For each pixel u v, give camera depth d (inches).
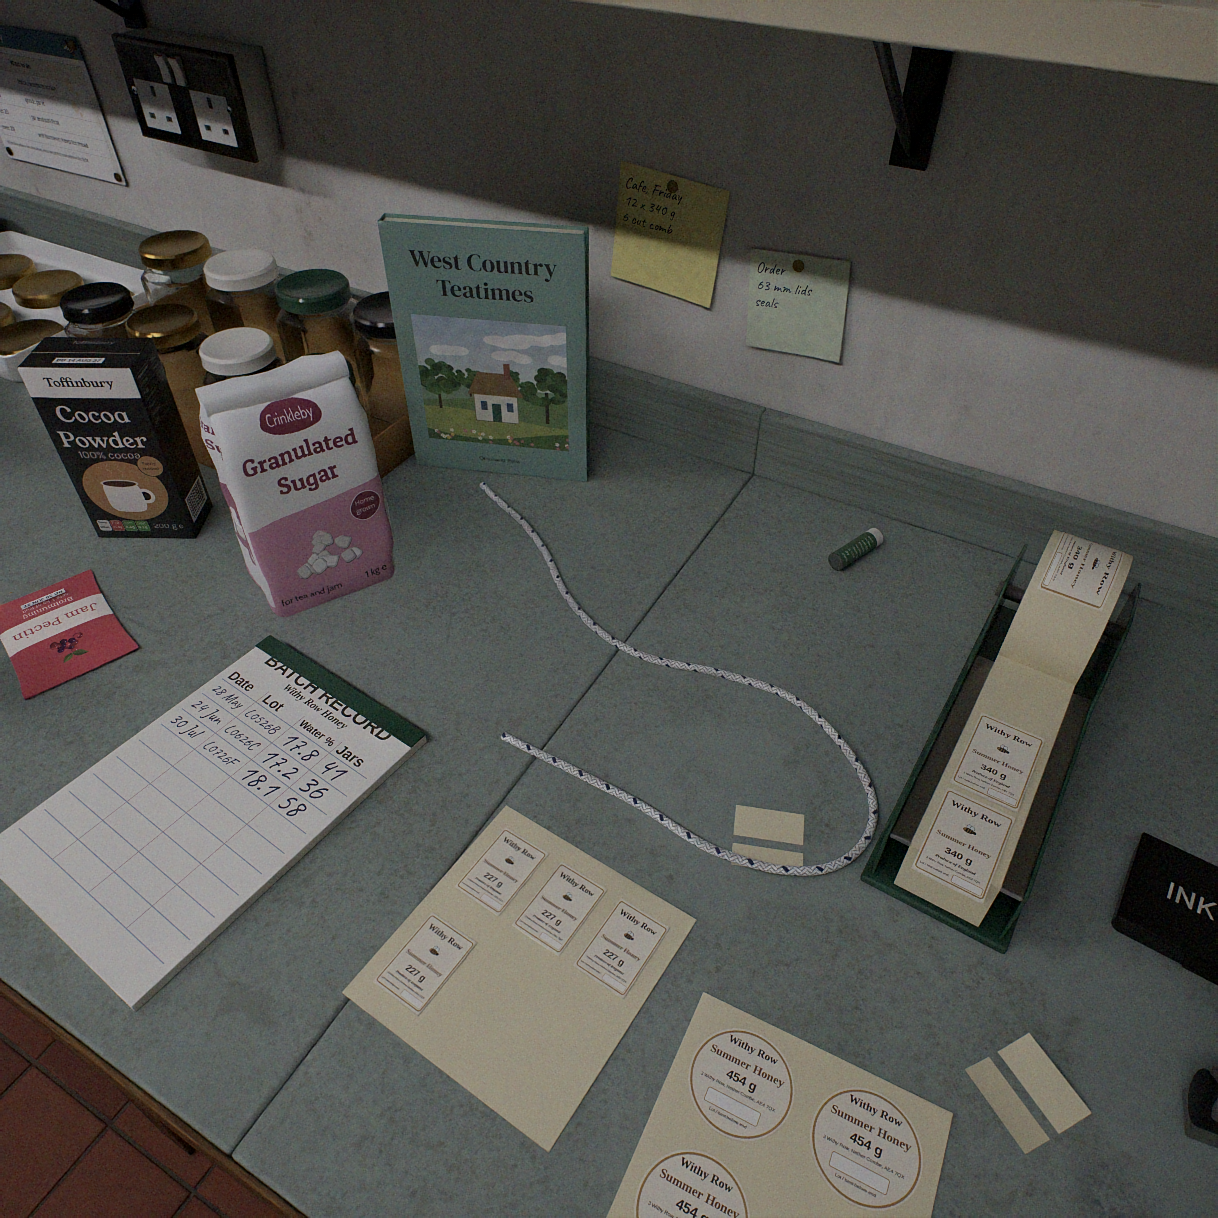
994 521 27.76
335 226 35.01
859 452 28.66
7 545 28.59
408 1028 18.06
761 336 28.56
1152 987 18.70
